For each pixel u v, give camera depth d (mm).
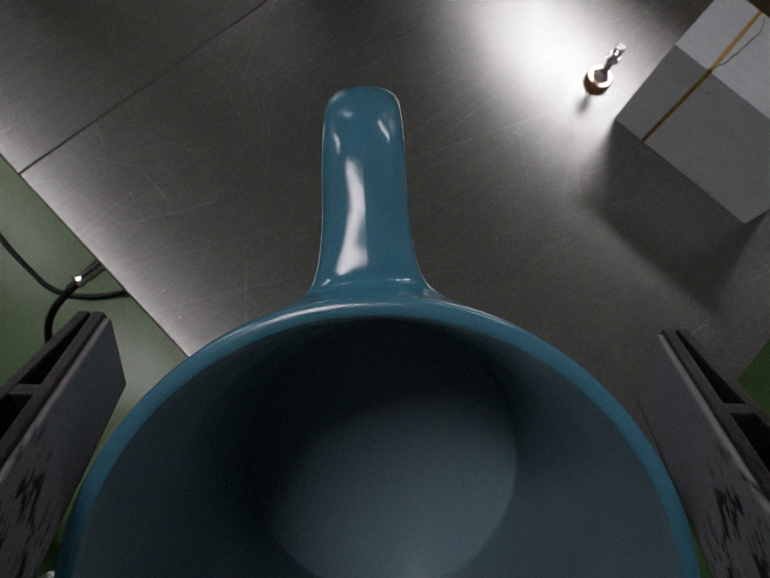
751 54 375
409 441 182
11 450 76
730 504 80
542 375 100
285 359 180
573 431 116
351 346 182
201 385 97
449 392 182
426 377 182
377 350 182
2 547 73
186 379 86
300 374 182
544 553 146
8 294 1007
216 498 153
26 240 1034
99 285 1028
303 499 181
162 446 104
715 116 387
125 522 100
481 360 175
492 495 182
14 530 75
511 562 161
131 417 86
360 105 107
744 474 78
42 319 1003
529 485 168
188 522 132
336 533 181
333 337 182
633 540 102
